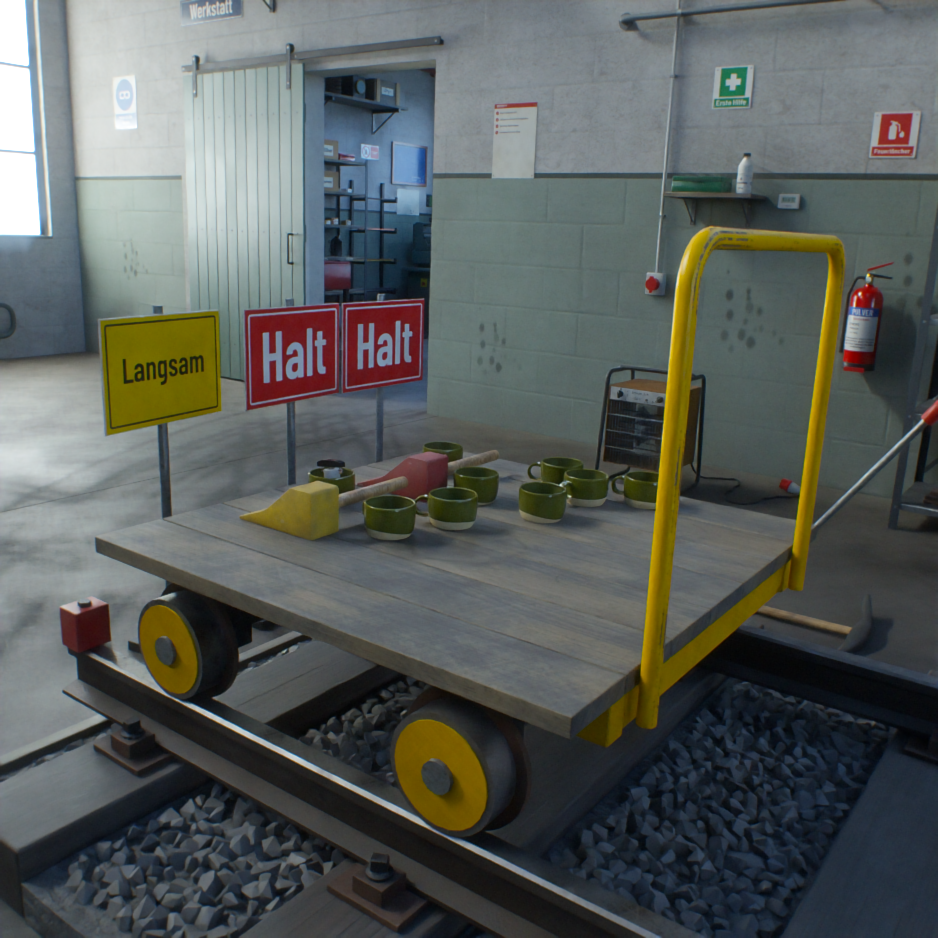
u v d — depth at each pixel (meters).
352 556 1.783
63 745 2.038
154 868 1.571
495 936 1.364
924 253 4.223
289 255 6.536
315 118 6.468
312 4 6.084
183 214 7.240
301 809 1.621
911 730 1.982
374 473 2.388
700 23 4.626
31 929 1.550
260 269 6.737
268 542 1.842
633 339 5.168
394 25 5.728
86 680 2.016
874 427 4.495
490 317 5.708
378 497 1.941
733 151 4.650
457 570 1.731
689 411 4.434
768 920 1.500
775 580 1.930
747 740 2.078
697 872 1.610
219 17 6.608
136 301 7.805
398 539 1.883
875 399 4.468
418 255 11.147
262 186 6.569
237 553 1.774
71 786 1.714
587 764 1.858
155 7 6.998
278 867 1.602
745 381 4.834
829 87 4.329
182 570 1.681
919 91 4.111
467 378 5.898
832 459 4.643
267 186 6.540
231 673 1.758
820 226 4.471
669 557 1.306
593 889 1.305
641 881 1.579
